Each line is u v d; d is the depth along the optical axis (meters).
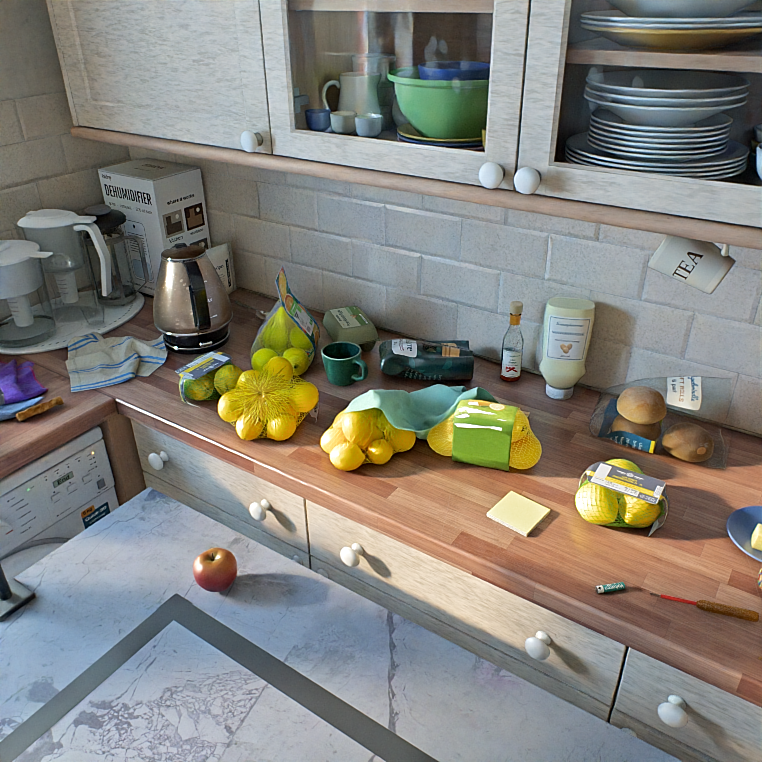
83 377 1.562
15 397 1.476
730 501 1.183
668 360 1.384
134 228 1.898
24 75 1.742
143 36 1.393
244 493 1.405
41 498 1.444
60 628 1.052
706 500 1.186
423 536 1.123
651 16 0.960
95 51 1.490
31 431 1.395
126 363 1.605
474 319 1.604
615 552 1.082
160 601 1.095
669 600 0.998
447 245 1.561
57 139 1.849
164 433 1.443
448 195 1.138
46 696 0.953
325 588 1.114
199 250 1.610
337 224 1.713
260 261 1.923
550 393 1.478
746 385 1.319
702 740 0.998
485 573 1.076
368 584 1.303
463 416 1.228
